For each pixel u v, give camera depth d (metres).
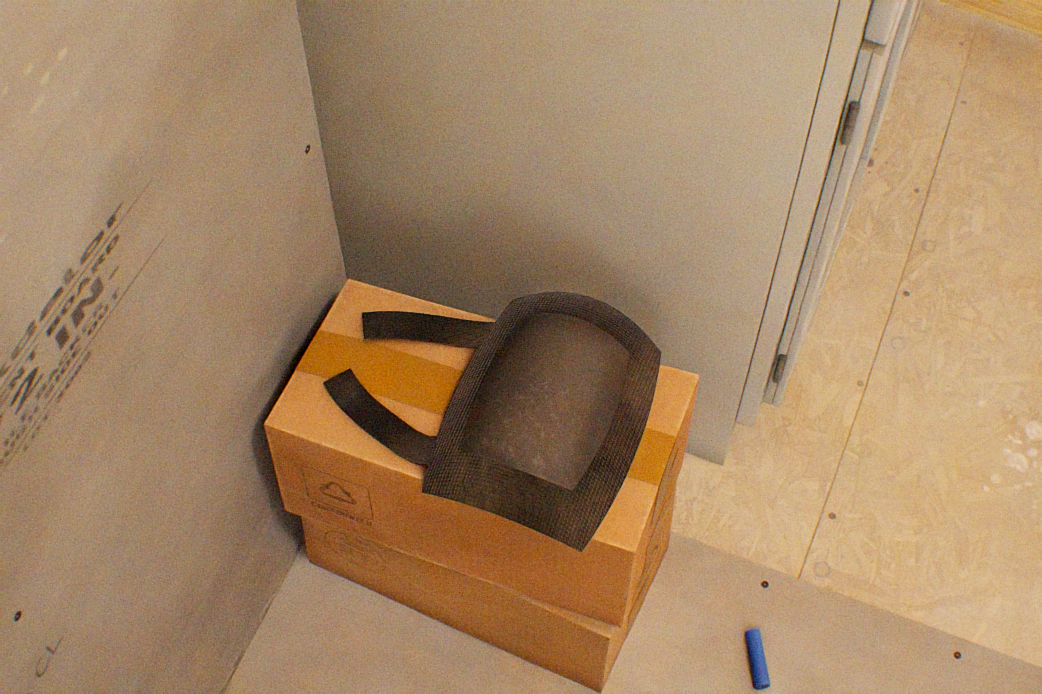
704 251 1.184
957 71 1.779
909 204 1.662
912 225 1.645
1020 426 1.501
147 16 0.800
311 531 1.346
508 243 1.301
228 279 1.045
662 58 1.011
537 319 1.113
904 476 1.472
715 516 1.450
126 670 1.102
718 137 1.057
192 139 0.912
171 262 0.946
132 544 1.038
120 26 0.776
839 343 1.559
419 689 1.349
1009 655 1.362
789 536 1.437
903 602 1.396
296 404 1.142
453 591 1.297
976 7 1.826
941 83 1.767
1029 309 1.582
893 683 1.345
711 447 1.457
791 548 1.430
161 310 0.957
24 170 0.736
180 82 0.868
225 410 1.126
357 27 1.127
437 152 1.227
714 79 1.006
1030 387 1.527
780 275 1.167
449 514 1.145
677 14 0.967
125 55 0.793
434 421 1.131
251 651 1.369
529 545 1.137
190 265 0.976
